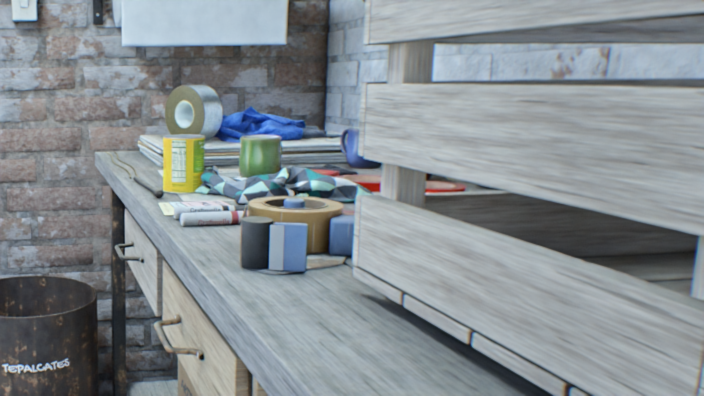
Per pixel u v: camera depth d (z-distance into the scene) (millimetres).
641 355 353
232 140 1747
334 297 667
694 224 322
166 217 1064
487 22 463
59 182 2216
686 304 330
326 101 2228
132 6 1893
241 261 768
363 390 469
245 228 756
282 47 2196
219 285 711
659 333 342
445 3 508
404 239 575
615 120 365
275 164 1374
